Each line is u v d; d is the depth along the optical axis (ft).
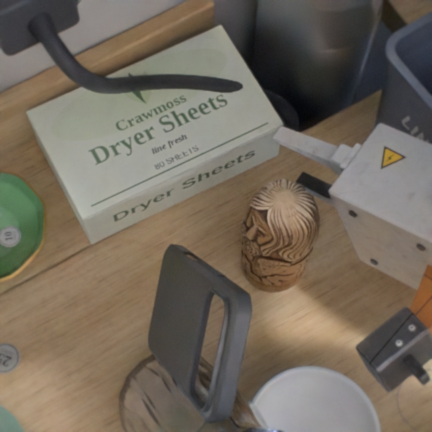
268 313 2.480
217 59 2.544
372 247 2.170
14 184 2.562
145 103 2.493
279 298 2.496
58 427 2.370
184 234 2.562
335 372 2.230
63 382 2.411
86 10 2.371
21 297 2.494
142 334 2.458
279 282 2.402
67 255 2.539
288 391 2.321
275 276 2.349
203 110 2.486
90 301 2.491
